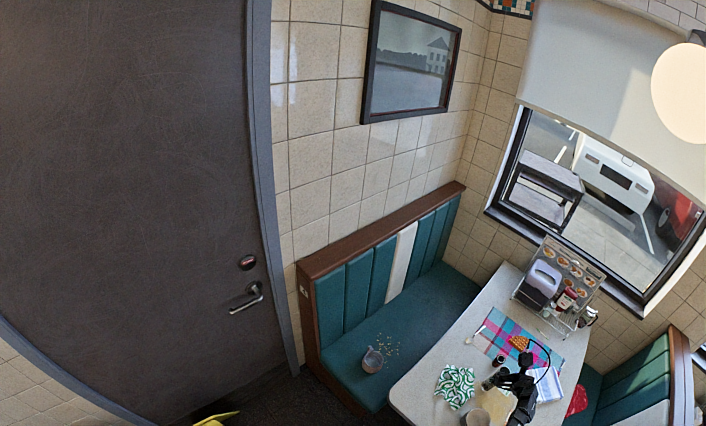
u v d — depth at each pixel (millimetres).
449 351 987
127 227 493
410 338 1339
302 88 631
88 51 269
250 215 742
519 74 1049
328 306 1080
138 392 706
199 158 555
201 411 1056
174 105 453
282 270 929
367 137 888
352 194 991
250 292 886
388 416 1341
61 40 218
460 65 1038
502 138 1268
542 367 881
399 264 1360
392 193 1177
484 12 949
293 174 761
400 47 753
